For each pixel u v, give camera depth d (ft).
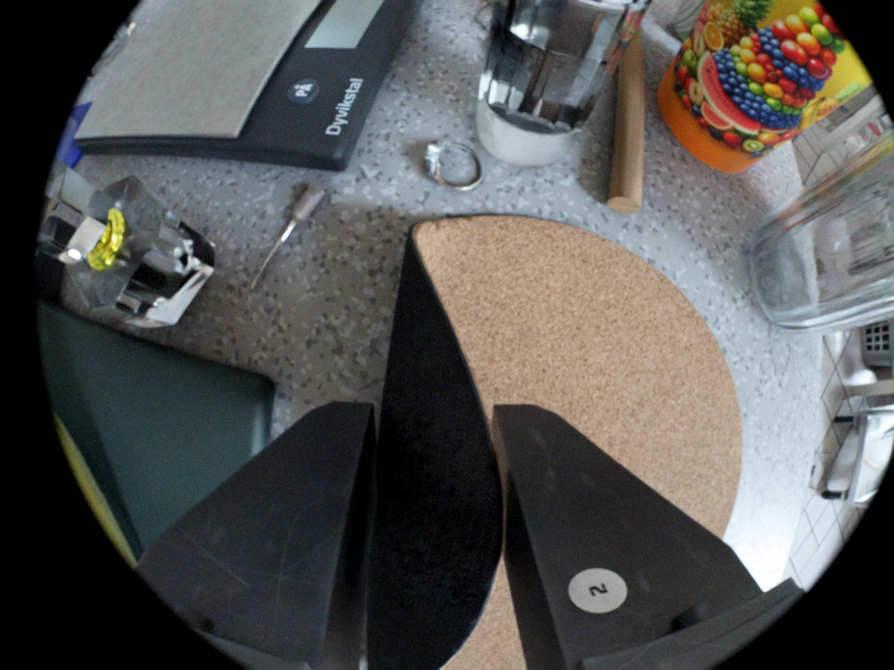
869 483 2.547
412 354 0.313
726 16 0.320
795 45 0.257
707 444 0.426
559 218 0.484
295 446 0.239
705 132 0.479
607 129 0.526
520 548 0.196
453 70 0.525
